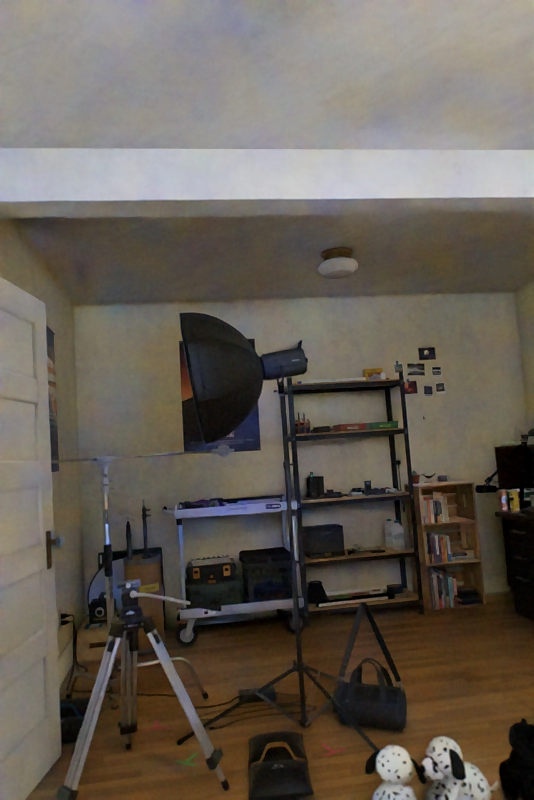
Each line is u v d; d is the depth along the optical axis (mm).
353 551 4590
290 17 1805
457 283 4945
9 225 3060
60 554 3828
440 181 2660
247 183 2539
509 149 2720
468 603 4708
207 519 4777
